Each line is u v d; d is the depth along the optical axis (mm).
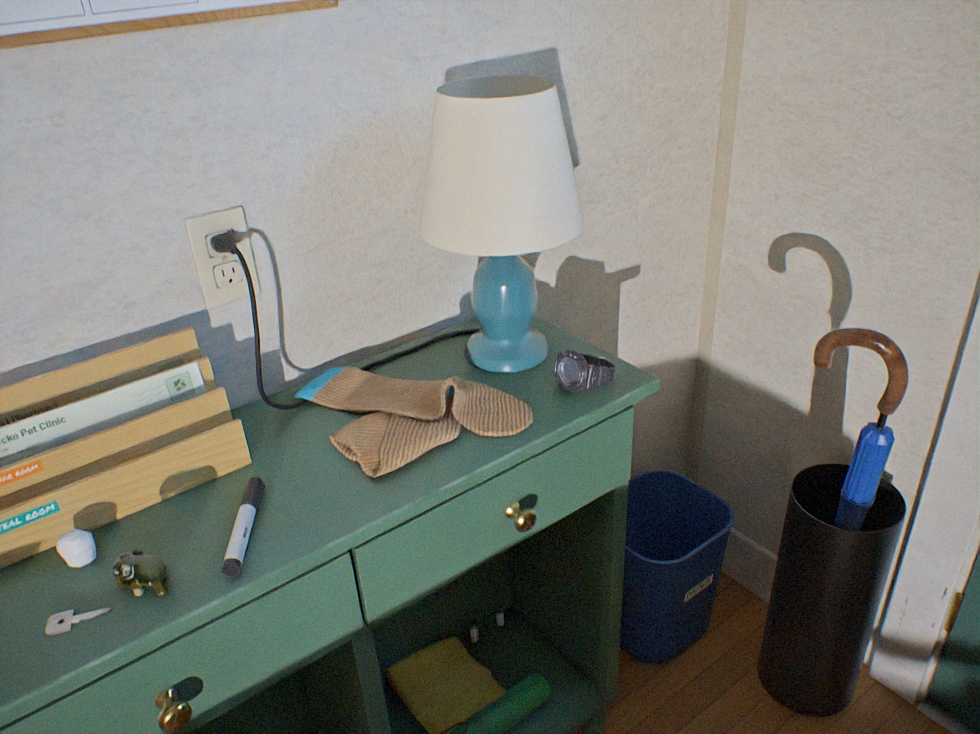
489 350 1051
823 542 1266
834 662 1380
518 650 1436
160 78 823
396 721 1320
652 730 1454
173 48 819
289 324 1028
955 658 1385
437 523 878
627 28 1187
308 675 1206
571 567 1296
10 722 656
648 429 1636
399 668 1371
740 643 1615
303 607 803
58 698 675
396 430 910
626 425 1029
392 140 1017
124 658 677
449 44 1015
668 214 1411
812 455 1486
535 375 1033
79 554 747
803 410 1467
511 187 885
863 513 1202
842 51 1179
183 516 821
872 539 1235
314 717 1292
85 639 683
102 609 710
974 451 1204
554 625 1416
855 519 1216
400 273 1105
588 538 1223
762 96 1314
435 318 1174
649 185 1351
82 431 825
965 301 1158
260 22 863
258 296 986
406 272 1110
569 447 973
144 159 844
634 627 1543
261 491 839
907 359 1264
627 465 1067
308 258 1008
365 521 800
